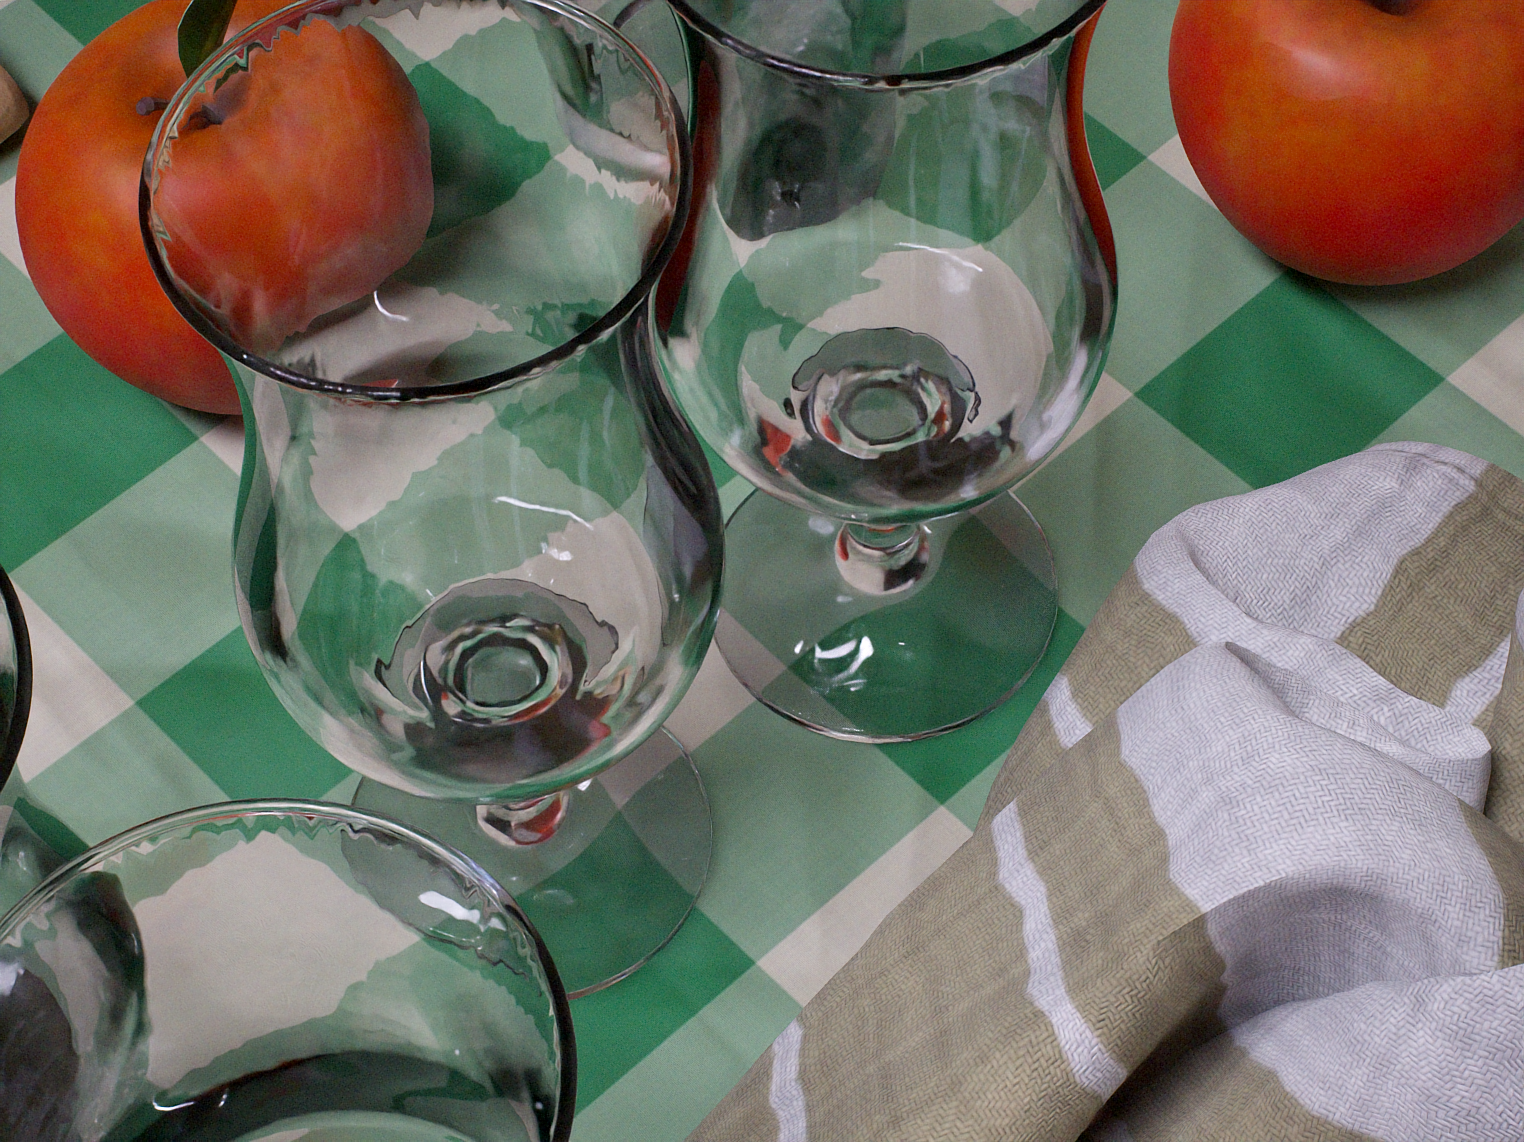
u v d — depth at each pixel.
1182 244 0.530
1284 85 0.481
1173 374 0.516
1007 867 0.421
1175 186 0.536
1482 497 0.492
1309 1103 0.391
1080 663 0.463
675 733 0.482
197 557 0.501
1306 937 0.409
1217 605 0.453
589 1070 0.453
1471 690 0.480
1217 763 0.399
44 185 0.476
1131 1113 0.425
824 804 0.475
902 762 0.479
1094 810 0.414
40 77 0.555
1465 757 0.448
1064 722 0.459
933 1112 0.392
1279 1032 0.404
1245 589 0.474
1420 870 0.385
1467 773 0.443
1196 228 0.531
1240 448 0.508
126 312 0.475
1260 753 0.396
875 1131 0.395
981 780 0.477
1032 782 0.434
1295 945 0.411
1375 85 0.478
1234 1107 0.400
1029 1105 0.390
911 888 0.467
